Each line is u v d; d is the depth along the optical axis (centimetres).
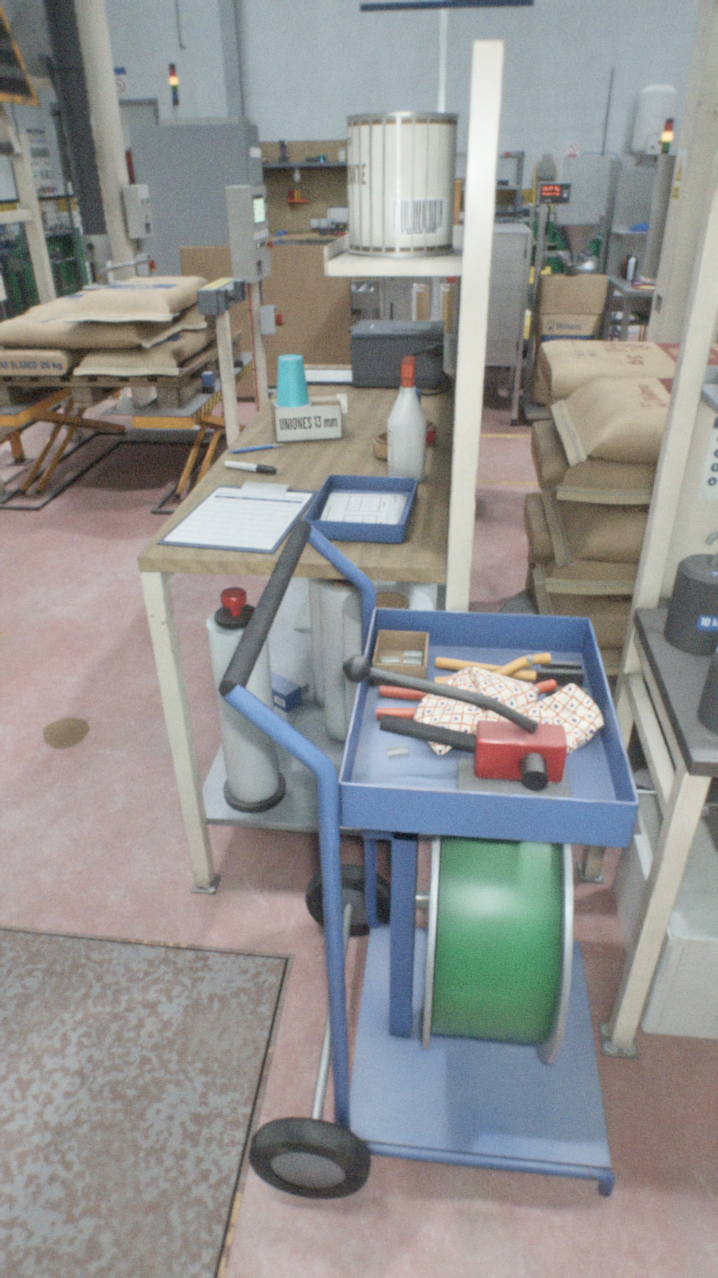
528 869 110.5
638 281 473.3
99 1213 127.3
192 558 139.8
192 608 305.9
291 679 227.0
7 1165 133.7
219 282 338.5
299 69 742.9
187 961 168.9
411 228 117.0
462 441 122.9
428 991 107.0
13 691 258.8
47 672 268.4
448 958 108.5
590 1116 131.6
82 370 364.3
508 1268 120.3
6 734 239.0
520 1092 135.4
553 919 107.6
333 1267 120.8
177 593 316.9
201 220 607.8
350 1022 156.7
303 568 138.0
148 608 146.2
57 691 258.5
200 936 175.0
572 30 702.2
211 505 160.4
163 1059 150.1
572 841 90.1
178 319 398.8
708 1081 144.9
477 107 99.9
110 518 386.5
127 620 298.6
